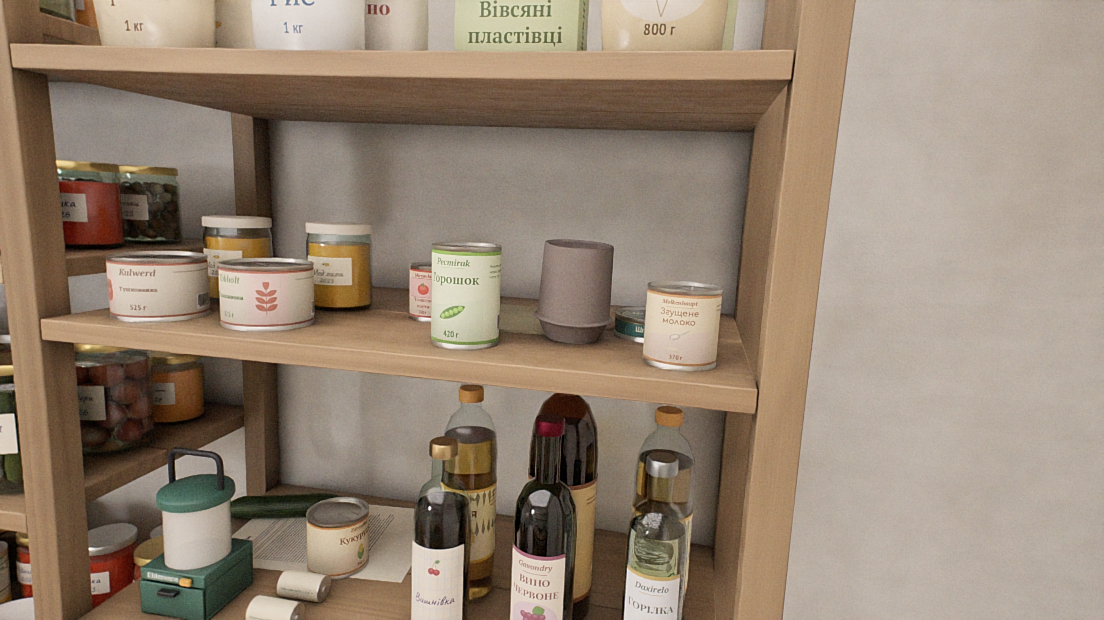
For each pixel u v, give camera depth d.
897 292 0.940
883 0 0.886
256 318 0.728
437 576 0.757
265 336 0.708
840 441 0.991
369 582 0.917
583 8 0.720
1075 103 0.861
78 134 1.185
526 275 1.052
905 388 0.959
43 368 0.756
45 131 0.737
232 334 0.711
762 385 0.587
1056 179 0.878
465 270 0.673
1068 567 0.953
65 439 0.789
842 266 0.950
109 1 0.703
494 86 0.635
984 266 0.912
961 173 0.900
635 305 1.023
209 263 0.874
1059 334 0.907
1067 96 0.862
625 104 0.716
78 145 1.189
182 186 1.159
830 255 0.951
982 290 0.917
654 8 0.589
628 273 1.017
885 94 0.903
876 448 0.981
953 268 0.920
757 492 0.604
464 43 0.728
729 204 0.969
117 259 0.741
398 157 1.066
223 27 0.782
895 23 0.888
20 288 0.742
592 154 0.999
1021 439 0.938
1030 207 0.890
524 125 0.977
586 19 0.743
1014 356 0.923
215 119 1.124
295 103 0.852
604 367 0.641
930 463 0.969
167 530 0.824
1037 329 0.911
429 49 1.026
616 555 1.012
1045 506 0.946
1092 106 0.858
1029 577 0.966
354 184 1.090
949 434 0.957
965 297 0.923
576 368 0.632
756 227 0.923
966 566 0.982
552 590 0.723
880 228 0.931
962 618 0.996
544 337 0.764
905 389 0.959
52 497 0.782
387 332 0.754
